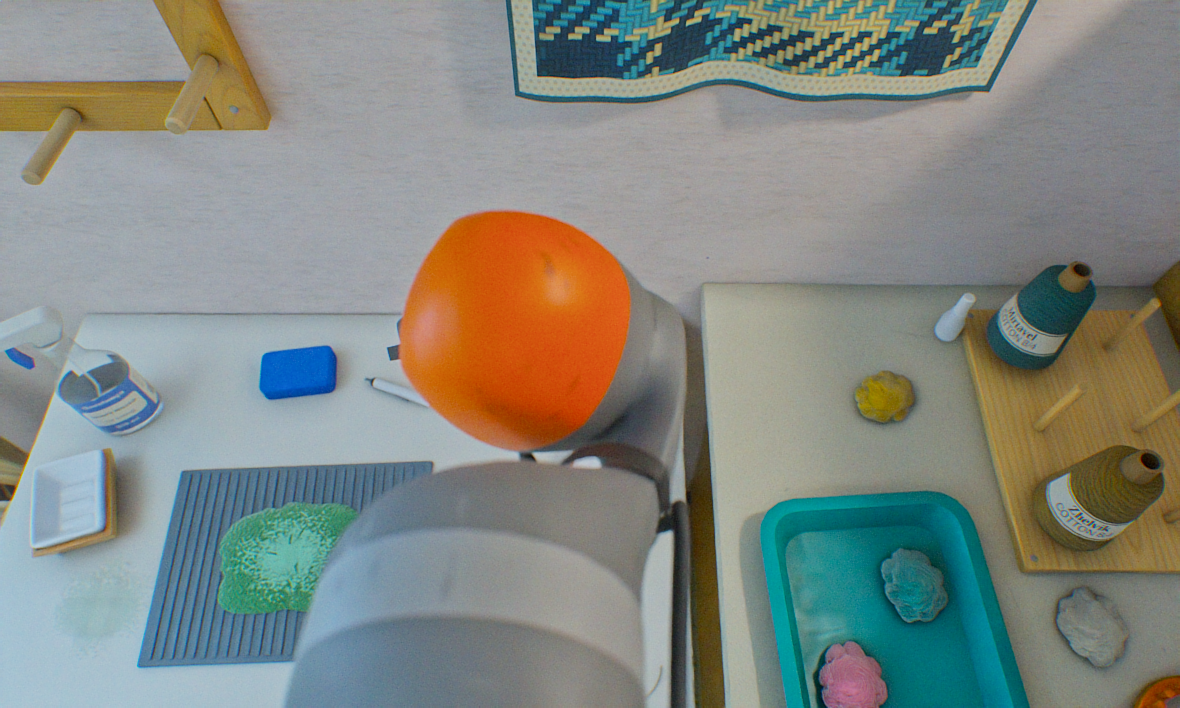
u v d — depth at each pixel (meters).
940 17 0.710
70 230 1.025
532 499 0.297
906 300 1.085
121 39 0.770
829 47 0.732
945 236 1.011
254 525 1.007
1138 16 0.733
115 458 1.071
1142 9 0.727
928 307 1.079
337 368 1.136
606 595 0.290
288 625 0.954
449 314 0.372
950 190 0.938
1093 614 0.853
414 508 0.292
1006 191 0.938
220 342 1.161
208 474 1.050
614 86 0.779
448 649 0.250
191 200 0.972
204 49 0.752
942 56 0.751
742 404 1.010
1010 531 0.920
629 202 0.966
